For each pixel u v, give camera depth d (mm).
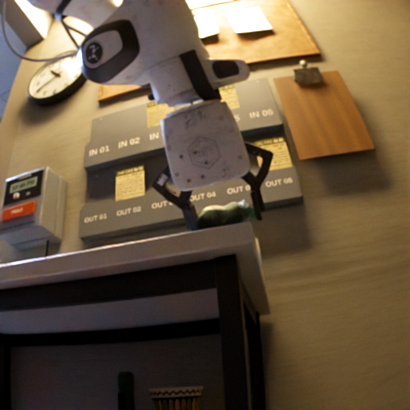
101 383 885
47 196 1042
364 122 920
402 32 995
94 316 746
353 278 784
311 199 893
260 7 1239
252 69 1122
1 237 1038
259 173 471
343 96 939
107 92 1276
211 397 790
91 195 1117
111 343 864
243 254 467
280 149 947
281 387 748
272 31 1159
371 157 876
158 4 403
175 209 970
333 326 760
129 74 482
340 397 689
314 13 1156
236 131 447
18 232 1014
